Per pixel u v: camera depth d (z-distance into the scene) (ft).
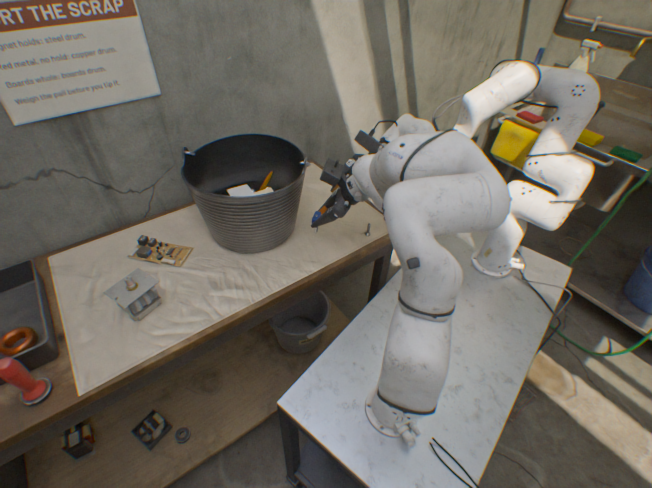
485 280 3.797
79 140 3.026
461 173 1.828
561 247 6.639
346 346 3.205
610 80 5.968
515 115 5.651
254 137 3.591
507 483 4.489
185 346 2.703
